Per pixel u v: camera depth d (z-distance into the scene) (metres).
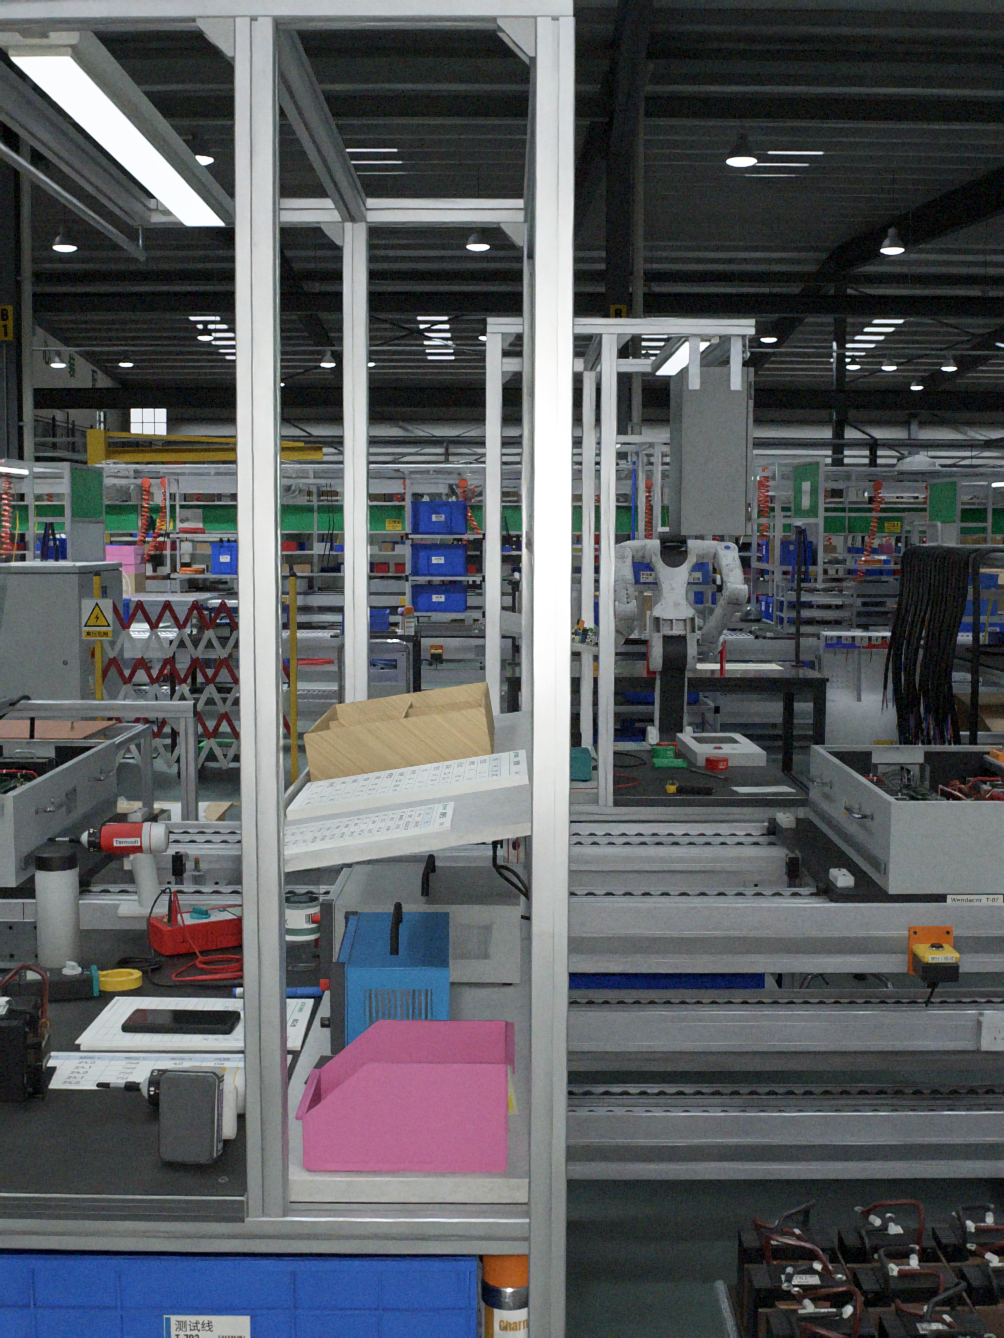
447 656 10.262
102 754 3.648
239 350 1.547
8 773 3.619
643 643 8.447
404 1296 1.699
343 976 2.038
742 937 2.982
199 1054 2.062
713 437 4.061
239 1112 1.841
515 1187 1.669
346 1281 1.696
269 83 1.523
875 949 2.984
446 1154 1.683
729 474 4.069
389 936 2.197
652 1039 3.002
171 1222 1.632
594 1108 3.092
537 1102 1.619
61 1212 1.618
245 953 1.604
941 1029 3.000
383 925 2.259
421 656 10.262
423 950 2.125
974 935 2.982
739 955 2.986
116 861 3.564
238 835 3.726
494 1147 1.682
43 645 8.594
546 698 1.580
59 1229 1.644
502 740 2.299
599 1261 3.059
